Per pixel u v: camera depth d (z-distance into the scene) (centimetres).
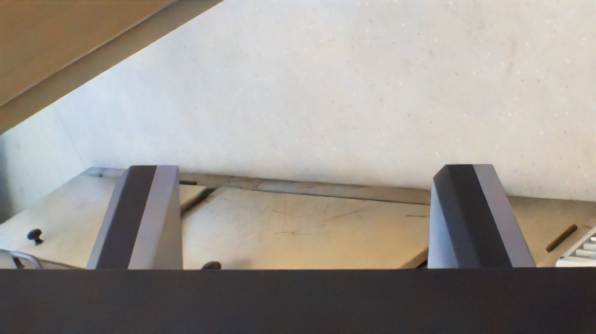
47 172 272.0
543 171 147.2
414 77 156.3
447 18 145.8
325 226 164.9
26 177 284.4
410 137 163.6
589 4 127.8
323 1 162.3
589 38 130.3
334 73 169.0
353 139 173.9
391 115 164.2
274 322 12.6
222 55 188.6
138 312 12.7
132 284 13.1
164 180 18.9
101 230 17.5
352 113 170.7
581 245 129.0
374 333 12.5
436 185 19.4
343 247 156.2
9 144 281.8
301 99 178.5
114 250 16.5
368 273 13.5
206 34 189.0
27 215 230.6
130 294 13.0
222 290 13.1
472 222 17.6
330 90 171.8
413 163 166.2
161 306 12.8
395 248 149.5
